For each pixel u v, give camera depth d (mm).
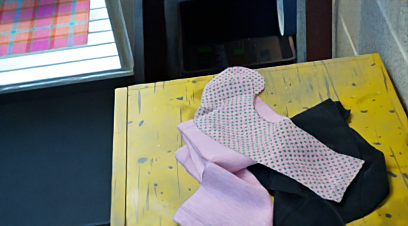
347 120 1024
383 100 1049
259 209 898
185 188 957
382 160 933
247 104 1049
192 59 2414
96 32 1796
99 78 1676
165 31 3191
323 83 1093
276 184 924
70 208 2125
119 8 1544
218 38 2460
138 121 1072
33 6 1916
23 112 2496
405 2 998
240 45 2445
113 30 1583
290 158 941
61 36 1790
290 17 1607
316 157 958
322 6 1248
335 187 918
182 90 1117
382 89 1068
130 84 1712
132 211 936
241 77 1118
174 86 1127
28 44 1779
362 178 928
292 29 1640
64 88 1700
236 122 1032
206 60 2390
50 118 2455
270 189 939
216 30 2435
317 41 1296
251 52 2382
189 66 2385
